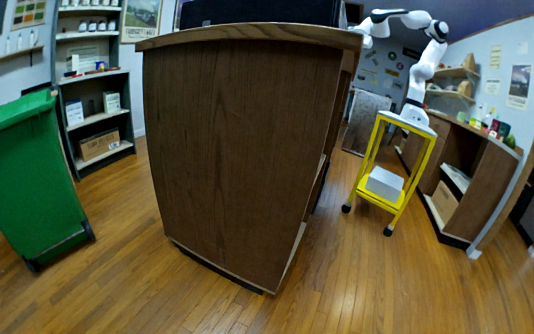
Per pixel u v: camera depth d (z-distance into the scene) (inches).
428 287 29.21
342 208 51.92
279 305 27.98
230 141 17.78
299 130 14.62
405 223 49.51
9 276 12.84
